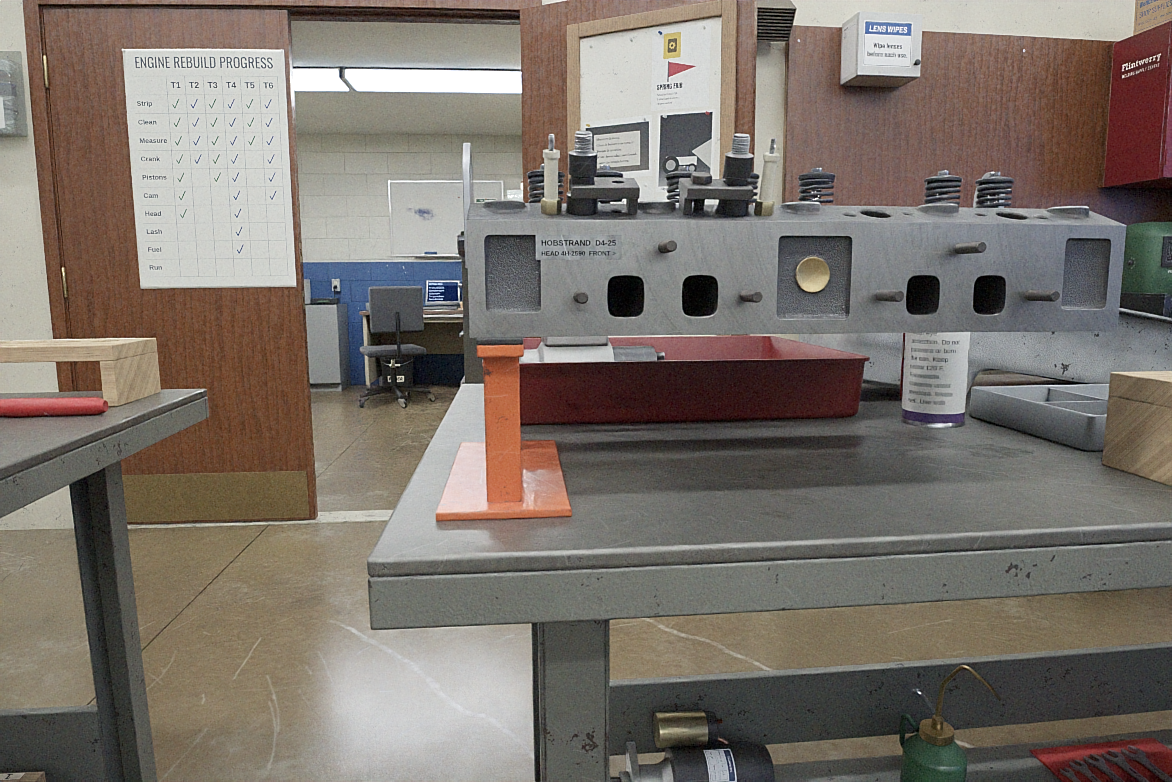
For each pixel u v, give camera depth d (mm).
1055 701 1205
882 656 1973
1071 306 527
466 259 524
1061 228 514
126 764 1104
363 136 7009
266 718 1699
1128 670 1210
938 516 492
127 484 3021
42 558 2688
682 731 1065
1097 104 3128
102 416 880
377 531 2999
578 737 534
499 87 5096
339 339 6843
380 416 5583
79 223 2858
